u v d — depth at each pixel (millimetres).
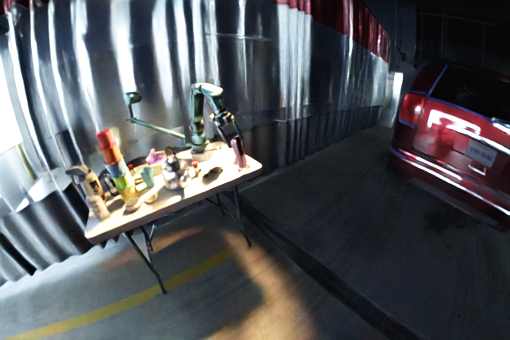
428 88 1000
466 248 838
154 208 641
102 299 762
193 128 929
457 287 604
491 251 649
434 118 1004
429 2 2763
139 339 606
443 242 1003
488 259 611
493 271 492
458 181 896
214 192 793
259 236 1384
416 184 1327
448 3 2150
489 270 527
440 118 953
